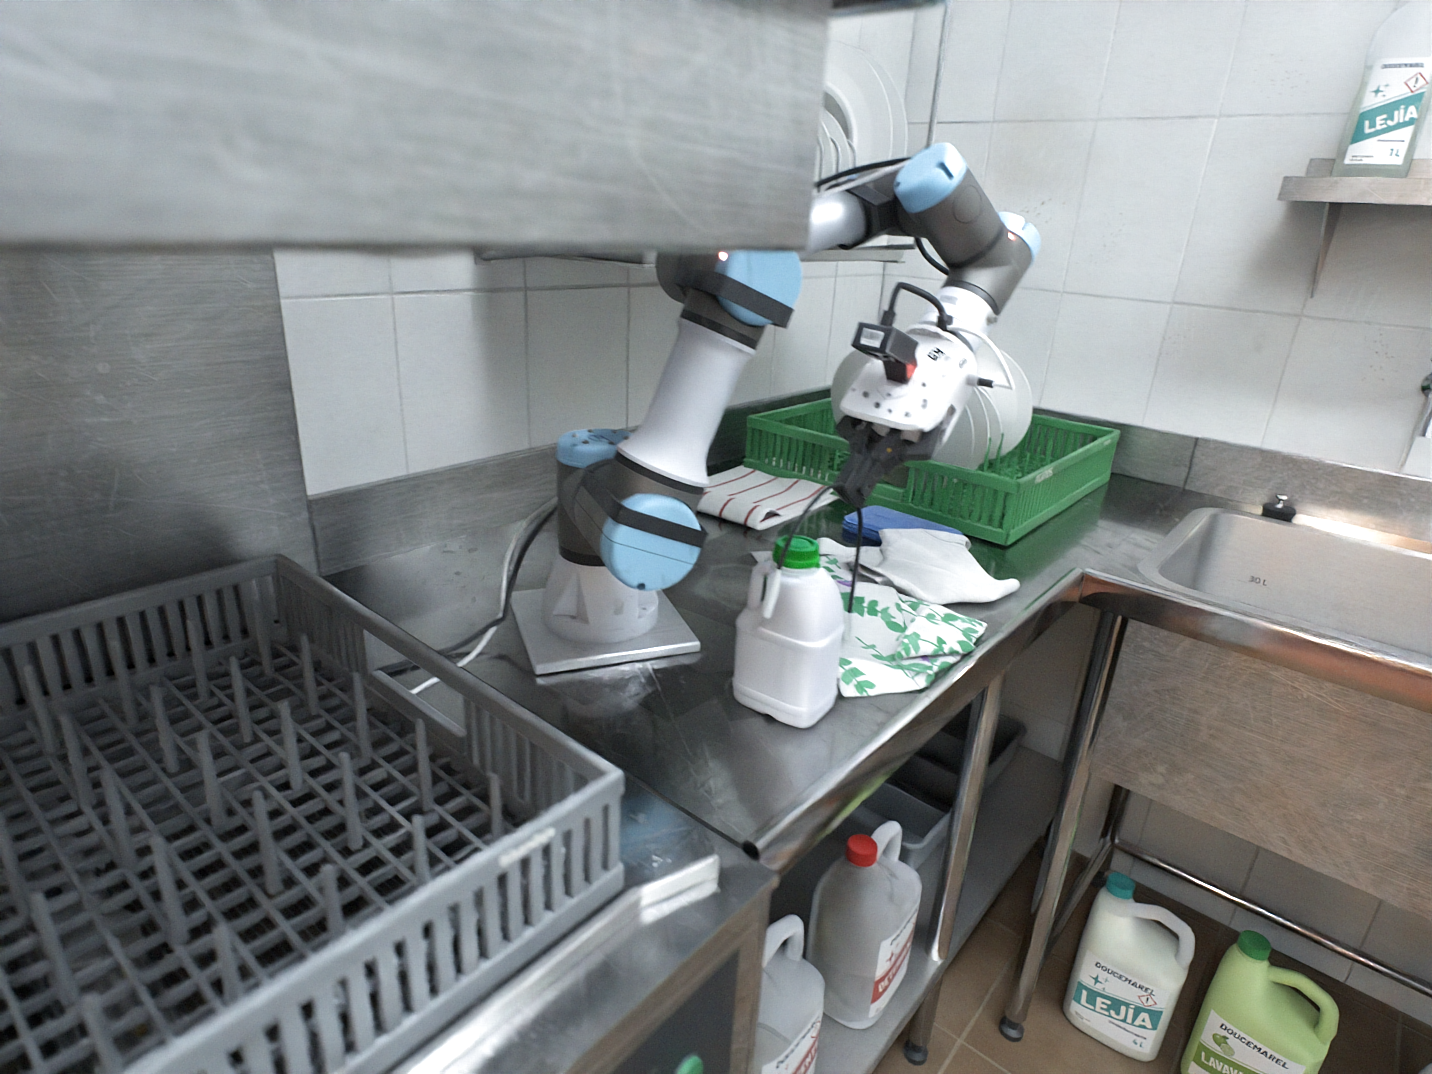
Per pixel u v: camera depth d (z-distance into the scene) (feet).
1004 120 5.316
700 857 1.987
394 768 2.201
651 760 2.325
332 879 1.529
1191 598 3.497
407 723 2.354
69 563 2.424
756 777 2.279
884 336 2.347
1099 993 4.722
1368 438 4.519
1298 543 4.516
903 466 4.485
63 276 2.230
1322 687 3.266
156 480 2.537
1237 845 5.504
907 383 2.495
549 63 0.946
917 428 2.409
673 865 1.958
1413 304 4.262
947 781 5.453
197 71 0.696
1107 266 5.140
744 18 1.158
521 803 2.039
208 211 0.730
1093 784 6.059
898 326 6.150
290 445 2.818
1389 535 4.478
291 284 2.993
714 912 1.833
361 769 2.724
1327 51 4.233
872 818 5.341
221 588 2.591
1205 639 3.477
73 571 2.437
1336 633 3.308
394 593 3.210
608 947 1.733
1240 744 3.516
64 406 2.311
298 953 1.640
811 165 1.365
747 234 1.291
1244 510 4.758
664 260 2.571
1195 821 5.644
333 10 0.762
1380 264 4.307
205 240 0.735
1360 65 4.166
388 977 1.414
